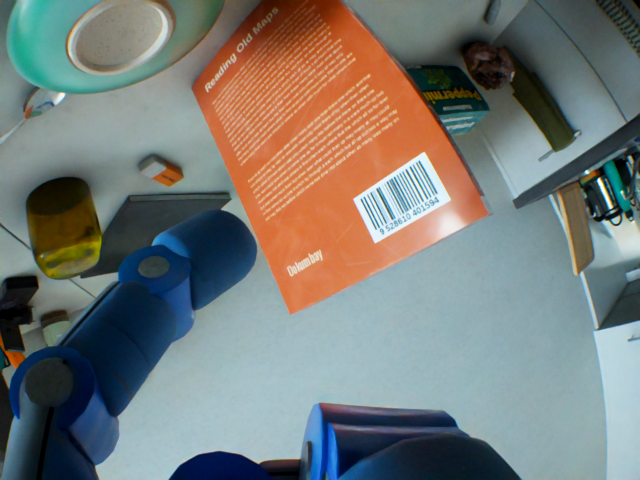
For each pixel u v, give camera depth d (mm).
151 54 145
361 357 880
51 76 129
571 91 663
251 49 226
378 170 187
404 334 913
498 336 971
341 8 170
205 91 269
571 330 1051
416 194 175
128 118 284
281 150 230
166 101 286
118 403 60
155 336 69
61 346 58
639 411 807
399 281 941
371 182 191
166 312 72
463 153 1095
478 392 921
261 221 256
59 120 239
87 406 51
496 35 309
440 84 355
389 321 912
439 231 171
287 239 243
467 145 1109
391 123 174
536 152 922
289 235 241
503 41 801
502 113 984
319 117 204
